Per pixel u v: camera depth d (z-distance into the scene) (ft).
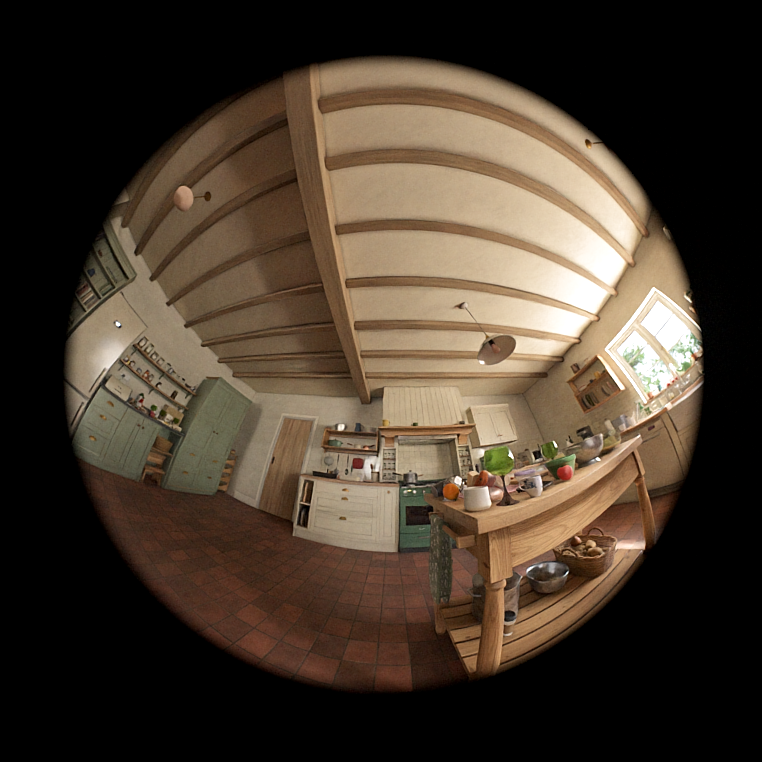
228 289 4.164
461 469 6.826
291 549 3.093
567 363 5.981
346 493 5.414
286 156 1.383
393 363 7.729
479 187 2.004
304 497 5.281
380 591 1.818
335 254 3.317
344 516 4.787
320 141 1.152
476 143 1.092
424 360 7.457
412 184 2.237
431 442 7.955
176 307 4.111
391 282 4.234
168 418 3.472
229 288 4.141
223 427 6.420
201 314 4.818
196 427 4.714
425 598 1.497
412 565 2.975
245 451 7.933
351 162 1.691
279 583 1.433
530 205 1.917
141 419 2.027
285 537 3.786
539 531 0.675
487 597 0.427
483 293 4.457
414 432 7.492
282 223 2.829
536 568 0.894
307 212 2.393
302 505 5.294
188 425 4.389
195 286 3.417
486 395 10.237
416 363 7.664
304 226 3.011
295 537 4.030
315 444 8.560
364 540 4.166
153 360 3.034
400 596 1.633
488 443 7.076
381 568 2.848
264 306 5.020
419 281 4.156
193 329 5.470
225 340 5.982
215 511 3.315
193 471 3.940
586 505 0.617
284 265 3.863
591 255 2.075
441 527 1.431
